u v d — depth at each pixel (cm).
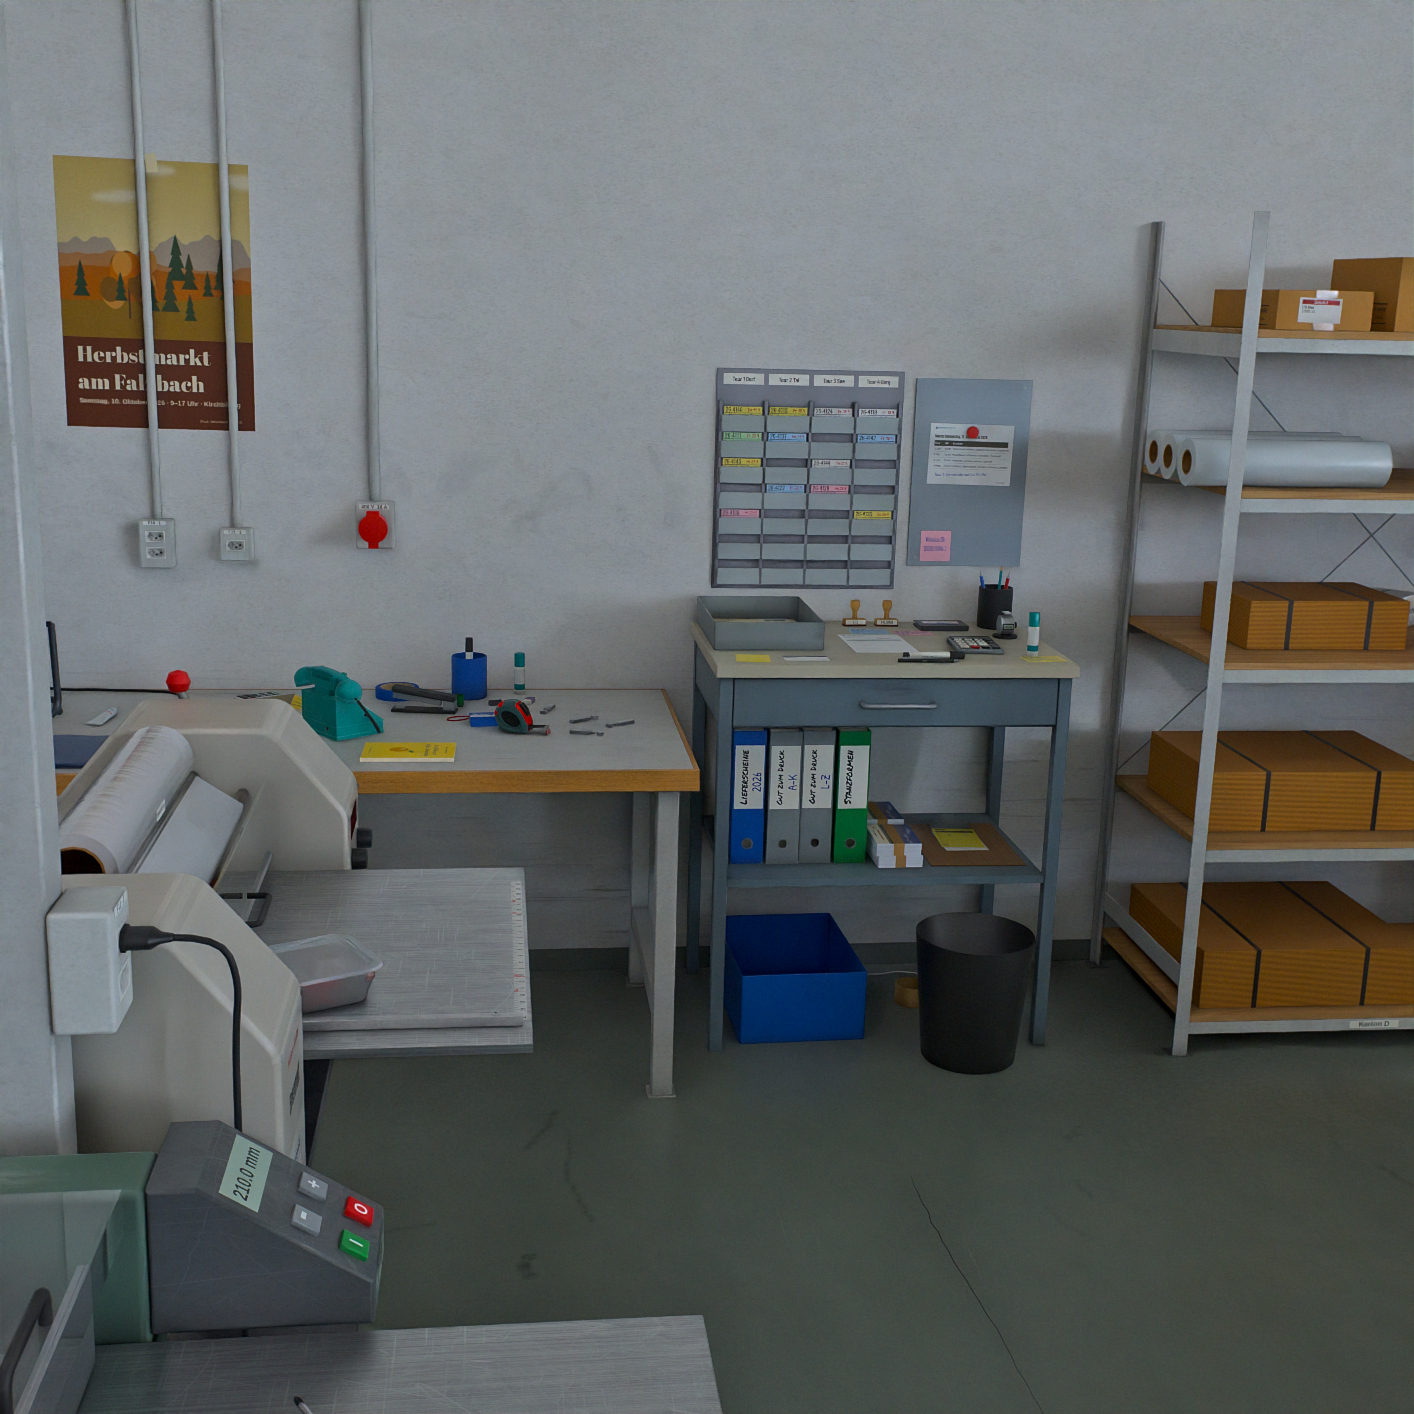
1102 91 409.0
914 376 419.3
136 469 402.4
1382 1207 339.0
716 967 393.3
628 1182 339.4
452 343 404.3
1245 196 418.9
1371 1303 306.3
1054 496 430.6
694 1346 142.6
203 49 383.4
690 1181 340.5
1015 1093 382.3
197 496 405.4
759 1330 292.5
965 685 384.8
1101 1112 374.6
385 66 388.7
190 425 401.4
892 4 398.7
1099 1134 364.7
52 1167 142.6
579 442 413.2
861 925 451.2
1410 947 409.3
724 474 417.5
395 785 347.9
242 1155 148.3
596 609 423.1
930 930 403.9
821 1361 284.6
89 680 412.3
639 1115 367.0
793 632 391.6
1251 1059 403.3
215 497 406.0
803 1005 403.0
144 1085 161.1
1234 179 417.7
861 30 399.2
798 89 400.5
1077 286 419.0
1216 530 437.8
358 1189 334.2
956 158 408.5
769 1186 339.4
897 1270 311.6
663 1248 316.5
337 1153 347.7
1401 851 398.6
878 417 419.0
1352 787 402.6
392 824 429.5
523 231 400.4
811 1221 327.1
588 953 443.2
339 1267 142.9
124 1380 136.5
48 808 148.4
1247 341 365.9
